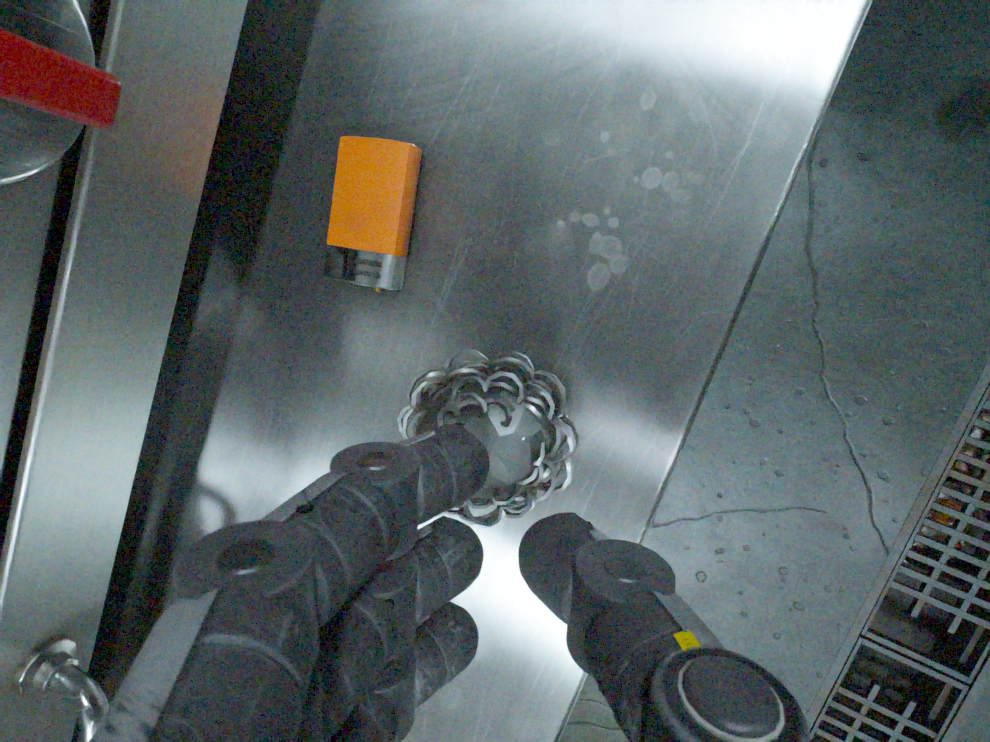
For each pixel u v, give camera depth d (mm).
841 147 770
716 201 233
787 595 831
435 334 275
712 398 843
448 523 171
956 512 762
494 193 261
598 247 248
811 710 833
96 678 363
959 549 833
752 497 836
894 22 741
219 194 307
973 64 720
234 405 314
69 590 247
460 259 268
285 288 299
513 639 274
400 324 280
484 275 265
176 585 97
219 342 314
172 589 338
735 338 827
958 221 736
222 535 109
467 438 158
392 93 272
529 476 235
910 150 746
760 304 814
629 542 162
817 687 828
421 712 292
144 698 76
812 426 805
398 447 148
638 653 128
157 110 204
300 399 301
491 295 265
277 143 294
